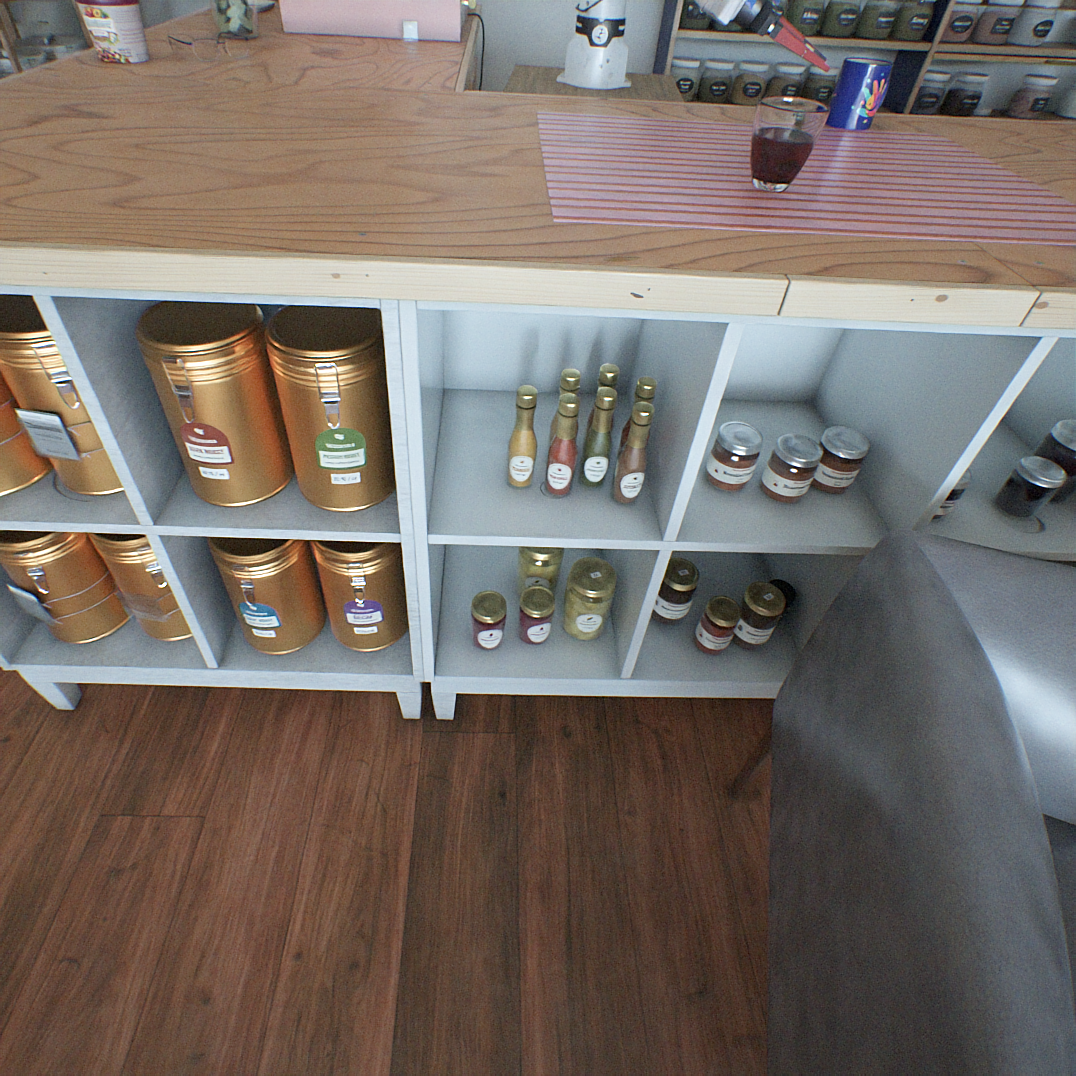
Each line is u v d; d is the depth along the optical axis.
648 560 1.031
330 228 0.708
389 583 1.124
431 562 1.037
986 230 0.802
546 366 1.191
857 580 0.825
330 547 1.051
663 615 1.278
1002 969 0.452
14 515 0.930
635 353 1.167
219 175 0.822
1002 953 0.460
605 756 1.295
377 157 0.907
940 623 0.679
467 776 1.253
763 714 1.379
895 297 0.676
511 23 2.558
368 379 0.842
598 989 1.012
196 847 1.136
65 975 0.996
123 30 1.263
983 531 1.000
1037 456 1.044
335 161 0.886
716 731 1.345
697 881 1.133
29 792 1.191
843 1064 0.559
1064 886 0.710
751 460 0.998
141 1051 0.936
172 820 1.167
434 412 1.000
